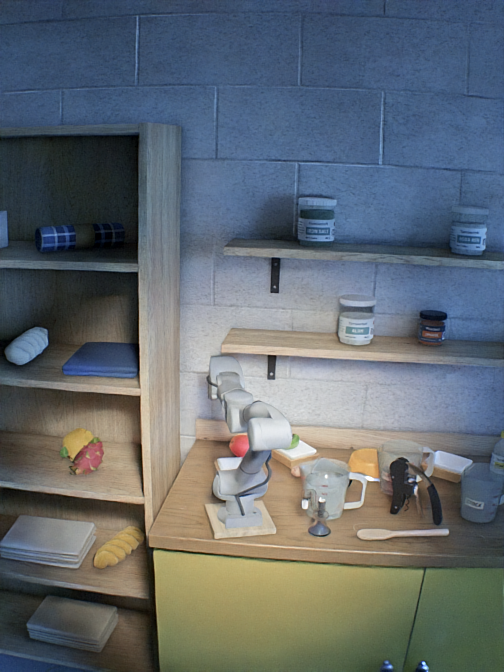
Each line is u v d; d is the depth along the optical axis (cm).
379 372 205.2
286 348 187.9
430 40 176.3
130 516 230.1
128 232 202.3
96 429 222.2
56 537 214.2
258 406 140.8
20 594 246.5
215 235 200.2
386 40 178.0
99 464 205.9
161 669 179.3
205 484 187.8
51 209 203.4
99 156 197.0
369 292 198.9
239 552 159.8
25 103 196.1
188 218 199.9
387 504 177.5
